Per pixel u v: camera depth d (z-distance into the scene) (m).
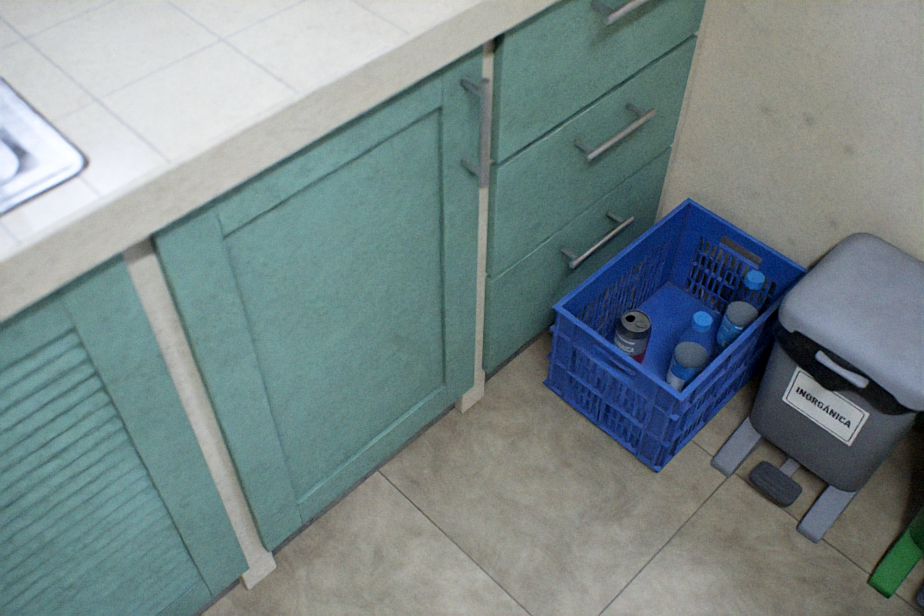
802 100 1.509
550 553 1.554
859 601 1.503
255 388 1.165
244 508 1.348
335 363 1.286
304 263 1.107
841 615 1.487
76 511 1.056
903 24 1.314
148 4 1.013
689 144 1.747
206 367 1.069
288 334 1.165
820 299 1.403
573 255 1.582
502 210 1.370
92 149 0.852
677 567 1.539
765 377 1.562
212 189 0.890
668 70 1.509
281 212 1.025
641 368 1.505
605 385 1.762
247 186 0.951
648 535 1.577
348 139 1.025
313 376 1.263
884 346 1.345
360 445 1.481
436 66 1.033
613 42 1.329
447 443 1.694
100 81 0.921
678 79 1.556
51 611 1.121
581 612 1.488
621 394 1.599
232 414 1.160
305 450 1.362
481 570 1.533
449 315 1.435
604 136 1.476
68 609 1.145
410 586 1.514
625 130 1.425
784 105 1.540
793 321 1.405
